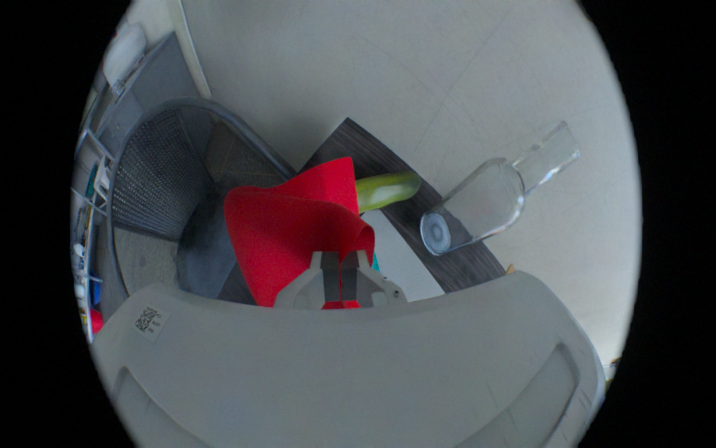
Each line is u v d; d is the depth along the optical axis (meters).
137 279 0.490
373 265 0.203
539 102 0.099
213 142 0.934
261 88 0.430
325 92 0.324
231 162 0.928
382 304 0.057
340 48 0.228
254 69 0.374
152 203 0.254
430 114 0.232
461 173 0.265
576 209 0.109
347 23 0.187
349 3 0.159
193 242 0.387
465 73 0.153
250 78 0.417
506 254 0.297
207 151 0.906
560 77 0.055
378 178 0.205
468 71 0.149
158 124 0.198
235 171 0.919
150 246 0.606
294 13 0.199
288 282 0.121
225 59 0.393
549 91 0.079
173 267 0.650
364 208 0.202
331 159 0.239
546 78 0.073
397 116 0.273
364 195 0.196
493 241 0.306
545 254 0.204
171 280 0.624
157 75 0.263
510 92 0.125
